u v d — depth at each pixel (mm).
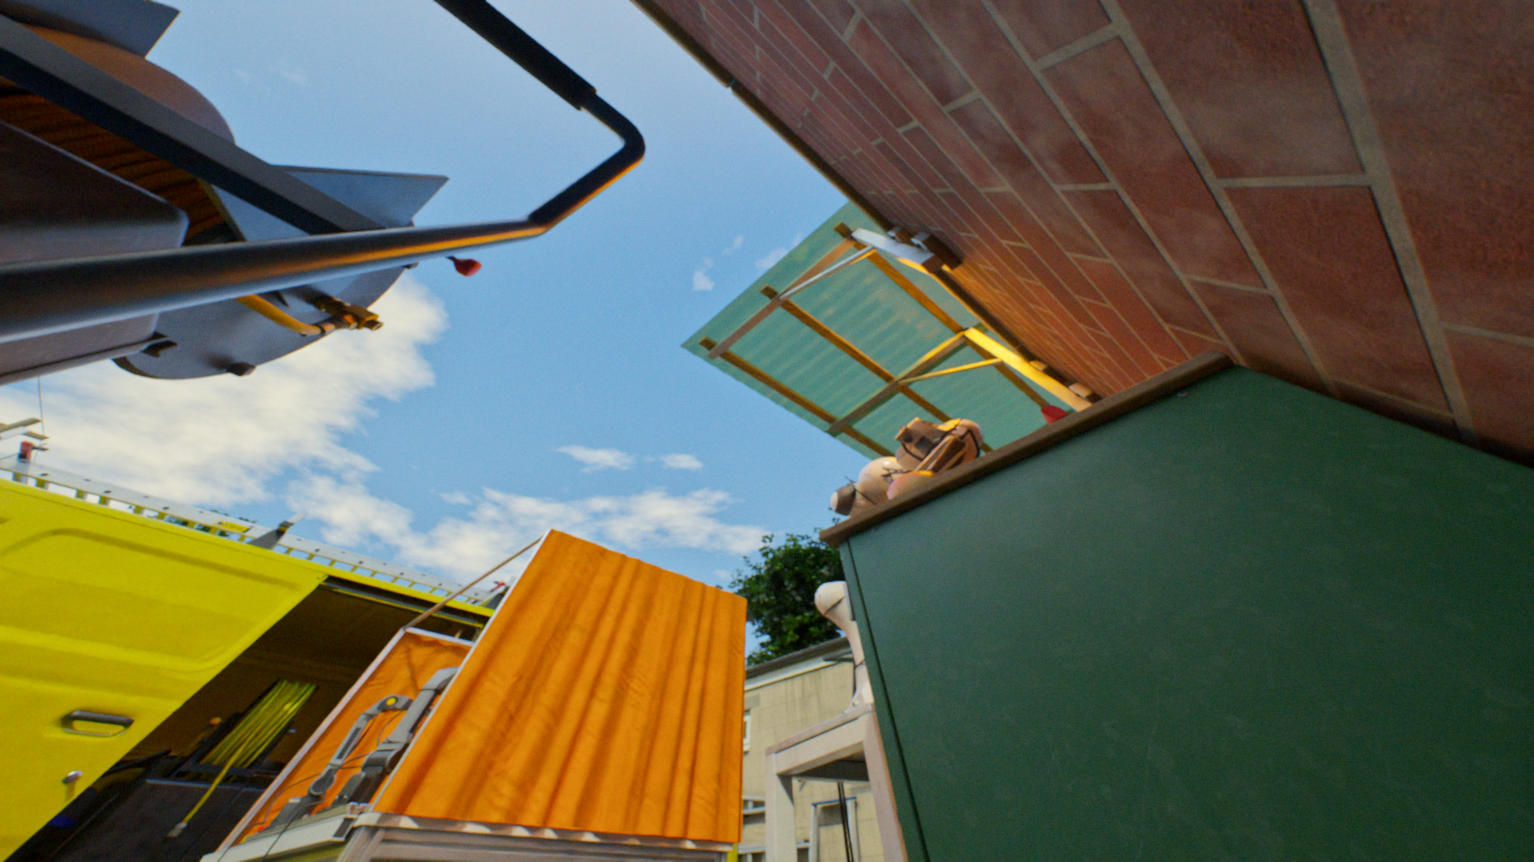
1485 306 186
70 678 1579
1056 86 257
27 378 200
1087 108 254
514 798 1075
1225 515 302
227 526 2517
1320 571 254
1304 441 303
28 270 123
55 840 2158
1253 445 321
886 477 973
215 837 1712
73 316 129
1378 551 244
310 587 2220
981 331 1956
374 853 902
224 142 220
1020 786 272
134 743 1558
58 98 190
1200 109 202
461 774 1041
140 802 1671
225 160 211
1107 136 262
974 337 1770
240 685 2871
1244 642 253
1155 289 391
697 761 1418
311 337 451
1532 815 170
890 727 349
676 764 1365
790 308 1741
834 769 880
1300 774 210
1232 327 352
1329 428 299
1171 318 420
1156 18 180
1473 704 194
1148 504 340
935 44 307
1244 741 228
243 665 2922
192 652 1808
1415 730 199
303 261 192
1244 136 198
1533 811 170
